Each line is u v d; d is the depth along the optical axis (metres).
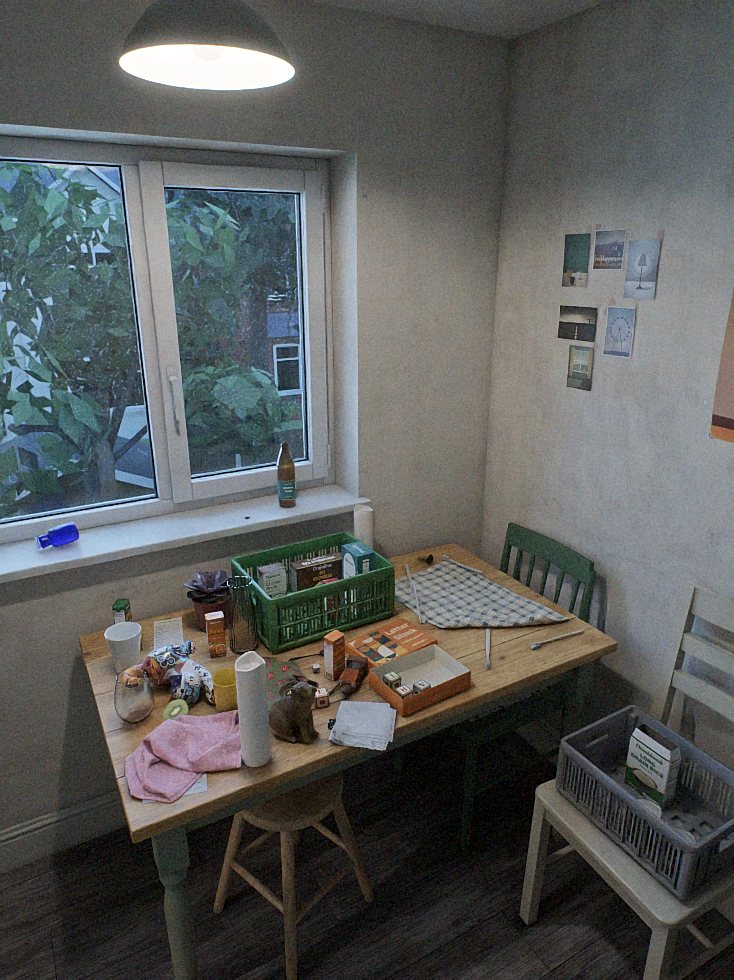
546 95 1.973
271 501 2.236
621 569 2.015
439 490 2.436
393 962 1.750
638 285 1.798
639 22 1.676
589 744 1.737
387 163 1.976
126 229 1.862
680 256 1.681
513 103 2.093
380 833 2.139
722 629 1.748
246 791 1.358
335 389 2.289
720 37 1.509
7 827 1.984
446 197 2.106
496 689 1.659
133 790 1.330
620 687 2.097
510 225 2.192
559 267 2.037
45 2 1.474
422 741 2.542
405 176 2.016
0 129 1.566
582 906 1.899
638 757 1.673
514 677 1.703
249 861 2.041
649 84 1.679
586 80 1.842
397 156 1.985
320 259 2.114
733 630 1.658
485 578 2.218
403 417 2.265
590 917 1.868
